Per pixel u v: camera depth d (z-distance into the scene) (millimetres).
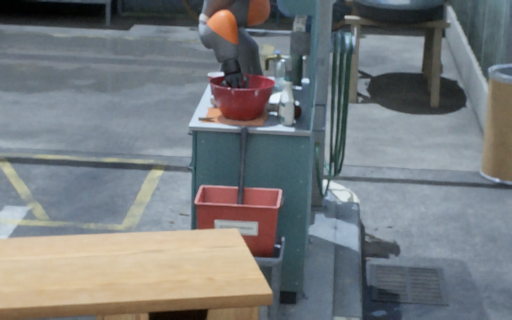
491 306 5638
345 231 6104
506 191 7289
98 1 11853
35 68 10058
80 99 9117
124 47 10978
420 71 10380
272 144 4988
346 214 6351
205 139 5005
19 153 7731
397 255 6224
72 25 11906
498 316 5532
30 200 6864
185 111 8871
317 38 5543
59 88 9423
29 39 11185
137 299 3136
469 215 6852
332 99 6242
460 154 8007
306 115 5187
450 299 5701
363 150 8033
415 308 5588
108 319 3126
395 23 9051
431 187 7321
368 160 7816
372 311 5541
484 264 6141
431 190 7266
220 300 3178
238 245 3529
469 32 9901
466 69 9793
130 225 6534
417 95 9548
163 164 7611
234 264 3387
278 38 11594
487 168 7497
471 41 9647
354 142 8211
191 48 11026
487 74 8544
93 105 8958
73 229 6450
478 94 8888
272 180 5032
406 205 6986
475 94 9077
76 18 12268
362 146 8123
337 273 5567
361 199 7066
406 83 9934
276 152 4996
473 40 9509
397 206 6965
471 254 6269
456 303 5658
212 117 5030
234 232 3632
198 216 4763
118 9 12481
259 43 11339
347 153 7955
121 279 3260
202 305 3172
